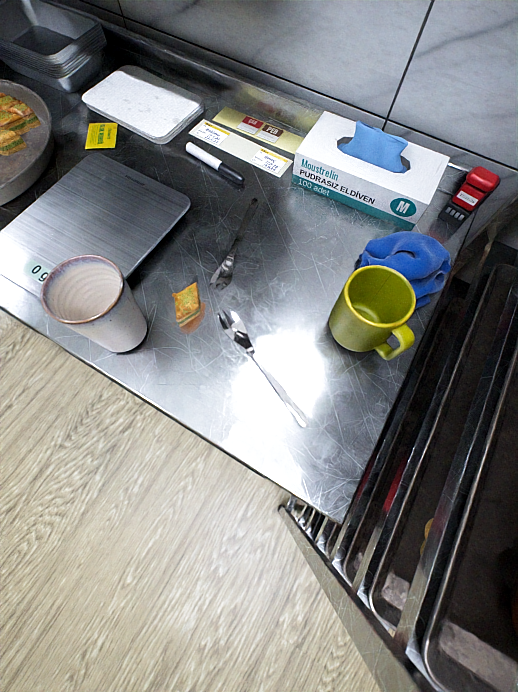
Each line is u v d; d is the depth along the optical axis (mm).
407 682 208
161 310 471
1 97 588
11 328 1378
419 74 484
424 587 278
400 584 400
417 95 507
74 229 492
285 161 589
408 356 453
